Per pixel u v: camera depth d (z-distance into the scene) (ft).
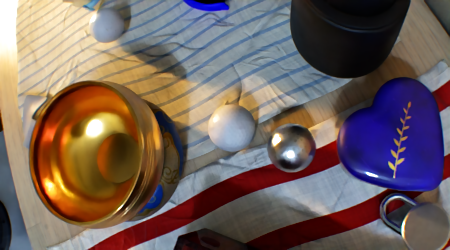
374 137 0.776
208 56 1.133
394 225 0.845
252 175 1.032
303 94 1.025
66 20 1.355
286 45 1.065
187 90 1.134
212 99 1.104
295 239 0.969
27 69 1.373
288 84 1.042
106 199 1.029
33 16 1.434
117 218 0.831
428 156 0.729
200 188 1.070
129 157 1.049
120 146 1.062
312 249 0.950
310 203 0.974
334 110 0.997
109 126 1.071
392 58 0.965
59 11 1.381
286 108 1.033
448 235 0.731
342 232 0.934
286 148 0.879
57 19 1.375
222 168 1.060
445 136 0.880
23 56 1.400
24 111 1.300
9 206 1.714
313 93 1.017
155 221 1.094
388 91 0.790
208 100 1.108
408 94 0.770
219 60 1.120
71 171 1.050
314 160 0.989
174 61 1.165
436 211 0.779
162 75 1.169
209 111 1.100
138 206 0.850
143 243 1.096
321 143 0.989
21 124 1.340
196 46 1.151
